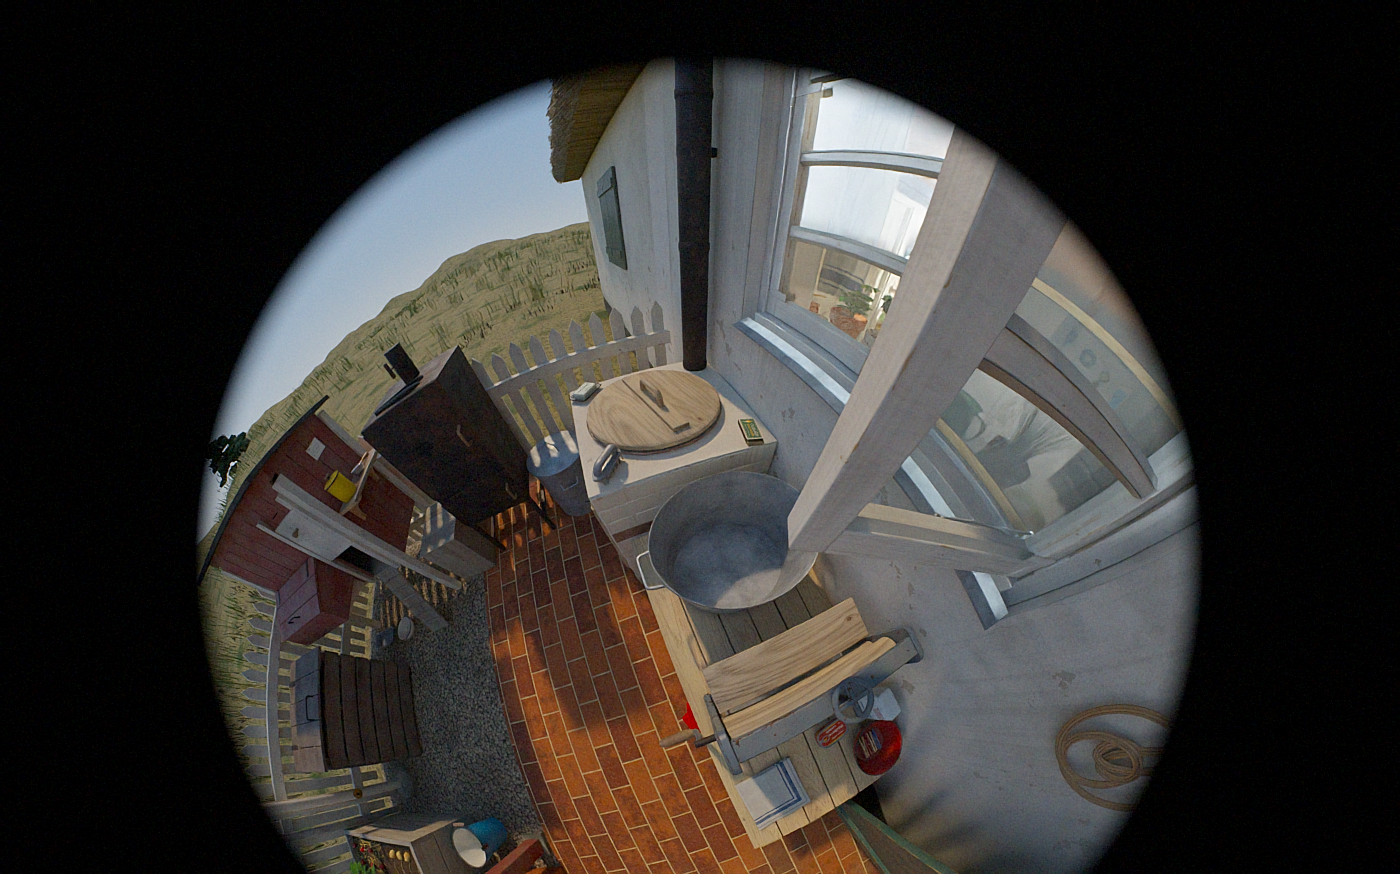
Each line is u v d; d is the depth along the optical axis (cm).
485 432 90.4
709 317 83.5
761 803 58.1
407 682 109.2
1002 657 29.7
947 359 8.2
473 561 134.1
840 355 49.5
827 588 85.5
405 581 103.1
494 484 107.8
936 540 24.5
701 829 94.9
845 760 62.5
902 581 52.4
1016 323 5.2
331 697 53.6
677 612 81.5
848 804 65.8
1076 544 16.5
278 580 44.2
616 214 101.9
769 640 58.4
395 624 128.5
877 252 26.4
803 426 67.0
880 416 12.6
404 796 76.7
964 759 37.9
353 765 49.0
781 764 61.9
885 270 28.2
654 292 120.8
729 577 84.8
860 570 66.3
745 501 82.8
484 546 140.4
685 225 46.5
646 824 95.4
